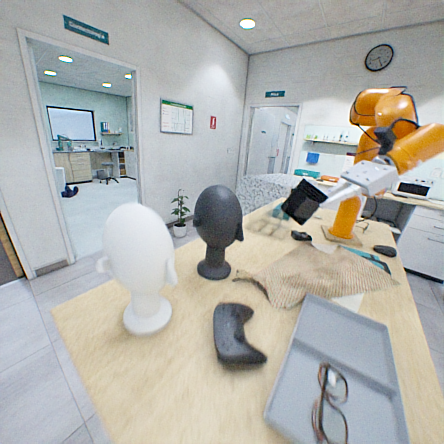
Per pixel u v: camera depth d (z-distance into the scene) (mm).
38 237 1618
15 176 1378
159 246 320
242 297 528
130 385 305
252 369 346
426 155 360
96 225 2802
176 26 2009
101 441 757
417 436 252
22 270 1597
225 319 405
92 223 2854
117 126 5868
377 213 2607
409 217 1999
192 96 2511
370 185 377
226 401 295
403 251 2095
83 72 3543
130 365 336
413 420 270
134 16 1661
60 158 4507
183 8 1998
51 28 1269
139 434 247
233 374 336
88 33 1444
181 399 293
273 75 3008
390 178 369
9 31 1118
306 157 3053
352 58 2319
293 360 362
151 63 1941
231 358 328
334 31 2218
